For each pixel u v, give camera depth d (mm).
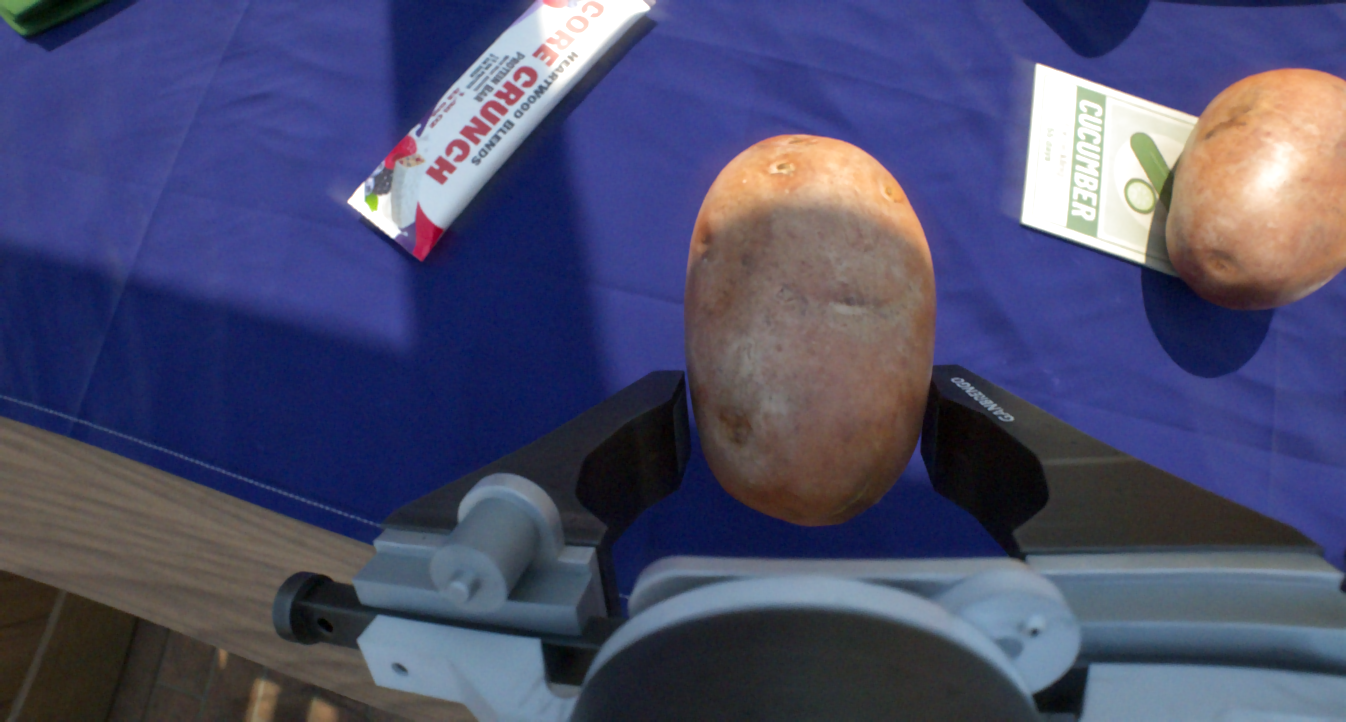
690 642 55
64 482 224
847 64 251
